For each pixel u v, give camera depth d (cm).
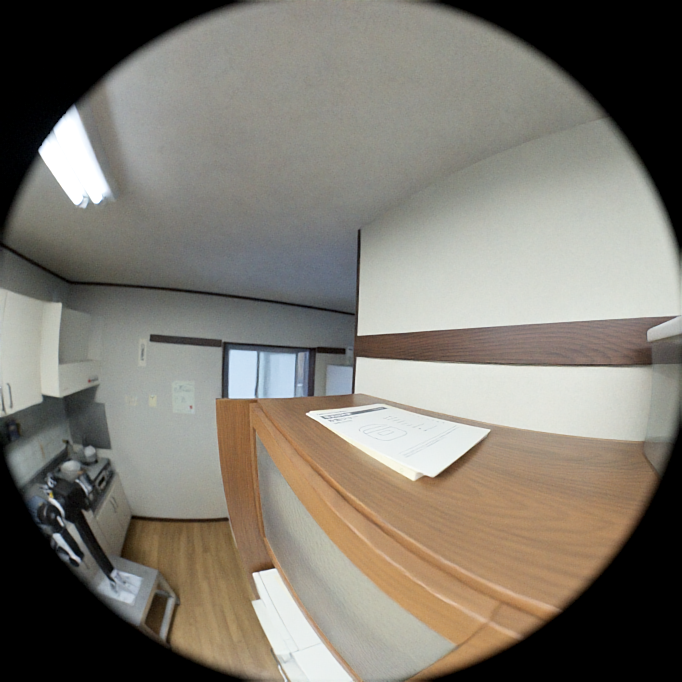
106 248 65.5
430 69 14.2
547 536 5.6
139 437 129.2
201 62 10.2
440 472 18.6
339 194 56.7
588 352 18.3
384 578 8.3
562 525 5.6
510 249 31.5
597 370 17.0
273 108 25.6
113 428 114.8
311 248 94.8
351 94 22.9
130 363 131.2
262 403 45.9
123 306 127.5
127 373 129.0
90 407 102.5
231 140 32.6
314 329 227.0
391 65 15.2
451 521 10.9
